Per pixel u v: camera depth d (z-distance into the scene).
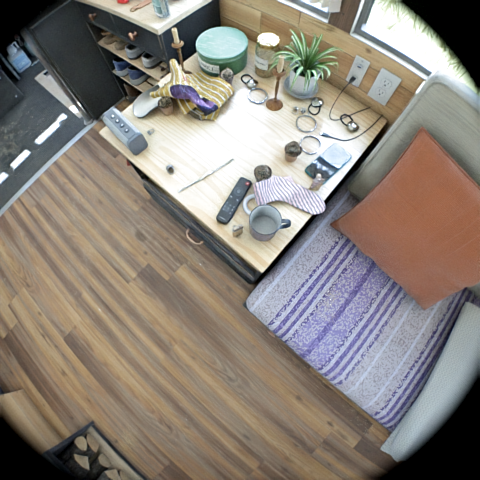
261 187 0.713
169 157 0.812
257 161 0.791
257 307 0.814
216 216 0.731
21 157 1.584
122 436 1.093
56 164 1.545
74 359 1.206
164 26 0.799
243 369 1.162
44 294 1.309
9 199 1.495
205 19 0.908
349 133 0.806
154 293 1.284
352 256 0.831
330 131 0.811
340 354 0.748
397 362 0.726
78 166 1.529
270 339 1.194
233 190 0.750
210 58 0.827
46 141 1.606
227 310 1.243
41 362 1.205
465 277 0.569
